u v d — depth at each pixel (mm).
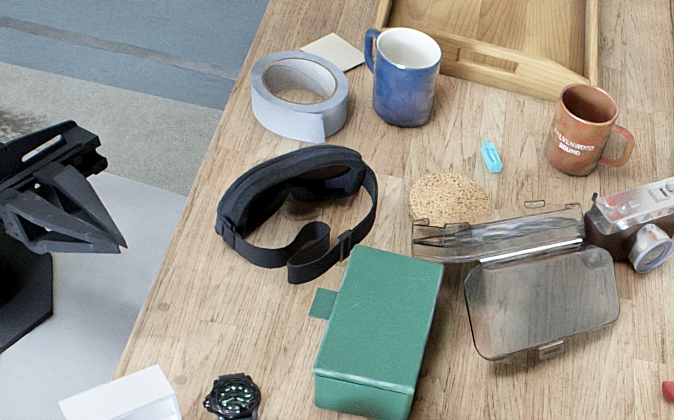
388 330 791
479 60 1165
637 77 1273
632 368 948
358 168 903
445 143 1063
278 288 865
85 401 587
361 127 1033
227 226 821
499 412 862
